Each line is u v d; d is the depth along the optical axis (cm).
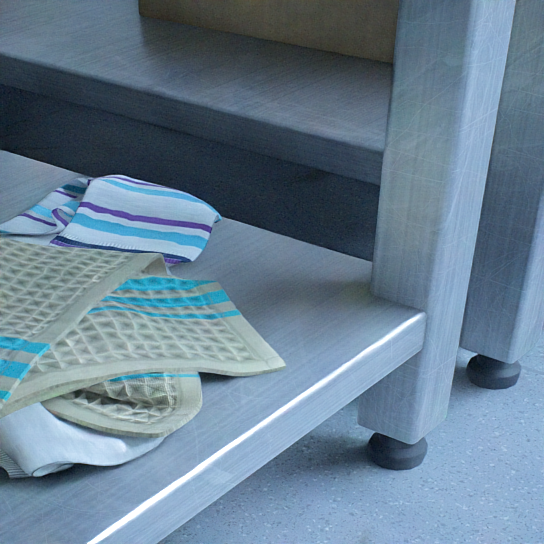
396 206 66.7
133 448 57.4
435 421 77.5
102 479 56.2
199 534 73.7
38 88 96.0
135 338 63.2
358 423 78.0
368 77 92.4
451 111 61.4
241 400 61.8
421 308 69.7
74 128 127.6
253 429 59.8
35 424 57.0
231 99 88.0
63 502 54.7
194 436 59.1
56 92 95.1
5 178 84.1
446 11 58.5
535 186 75.6
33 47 97.0
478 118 62.9
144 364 61.1
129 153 122.3
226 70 93.2
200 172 118.7
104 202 77.0
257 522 74.7
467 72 59.9
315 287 71.8
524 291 80.5
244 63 94.6
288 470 79.2
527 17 69.7
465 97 60.8
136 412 59.8
